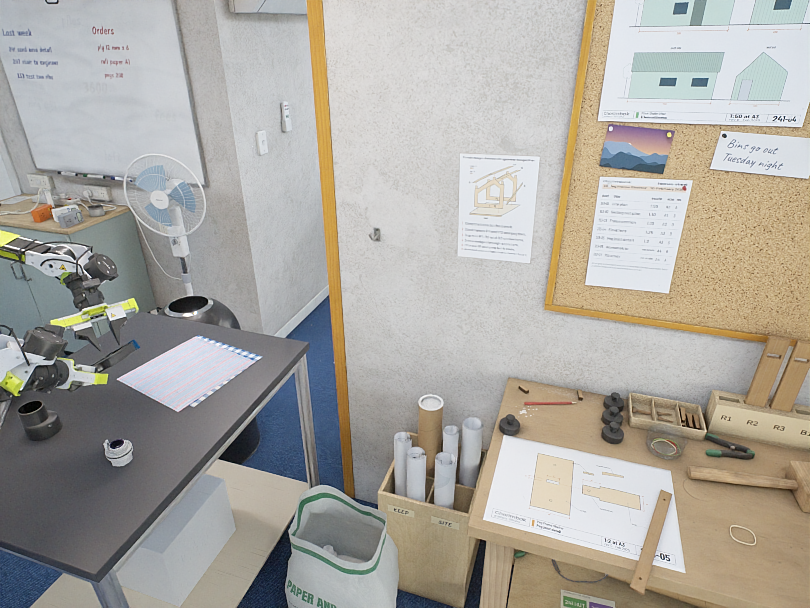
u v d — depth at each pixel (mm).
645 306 1437
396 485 1743
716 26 1115
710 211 1280
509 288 1555
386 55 1368
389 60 1371
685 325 1420
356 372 1895
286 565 1939
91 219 2775
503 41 1268
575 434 1447
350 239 1652
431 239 1564
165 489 1151
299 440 2522
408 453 1620
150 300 3236
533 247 1475
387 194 1543
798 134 1156
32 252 1231
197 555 1613
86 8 2516
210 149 2663
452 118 1387
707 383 1493
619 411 1526
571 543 1144
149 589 1576
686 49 1149
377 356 1830
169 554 1483
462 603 1778
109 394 1447
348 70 1417
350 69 1414
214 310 2136
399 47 1349
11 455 1242
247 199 2768
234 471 2042
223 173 2703
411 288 1662
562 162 1349
